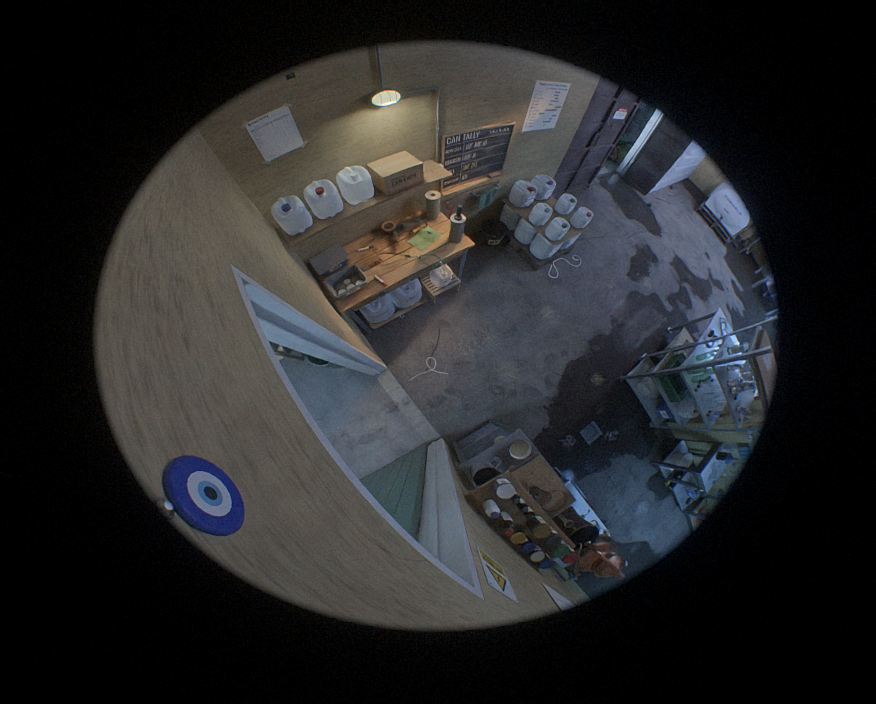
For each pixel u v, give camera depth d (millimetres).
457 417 2387
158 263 216
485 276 2773
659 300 2748
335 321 1451
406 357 2534
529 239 2587
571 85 1099
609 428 2343
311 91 669
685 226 3179
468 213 2474
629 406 2402
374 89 814
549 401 2427
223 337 310
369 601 147
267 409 309
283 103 659
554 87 1113
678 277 2861
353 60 571
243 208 845
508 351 2558
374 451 2290
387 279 1857
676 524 1894
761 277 3059
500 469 1482
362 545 242
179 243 285
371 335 2588
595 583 1715
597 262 2861
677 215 3242
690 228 3179
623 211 3144
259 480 199
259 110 623
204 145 565
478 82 966
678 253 2985
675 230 3123
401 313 2522
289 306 749
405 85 855
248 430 242
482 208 2510
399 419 2377
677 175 3133
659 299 2752
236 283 455
